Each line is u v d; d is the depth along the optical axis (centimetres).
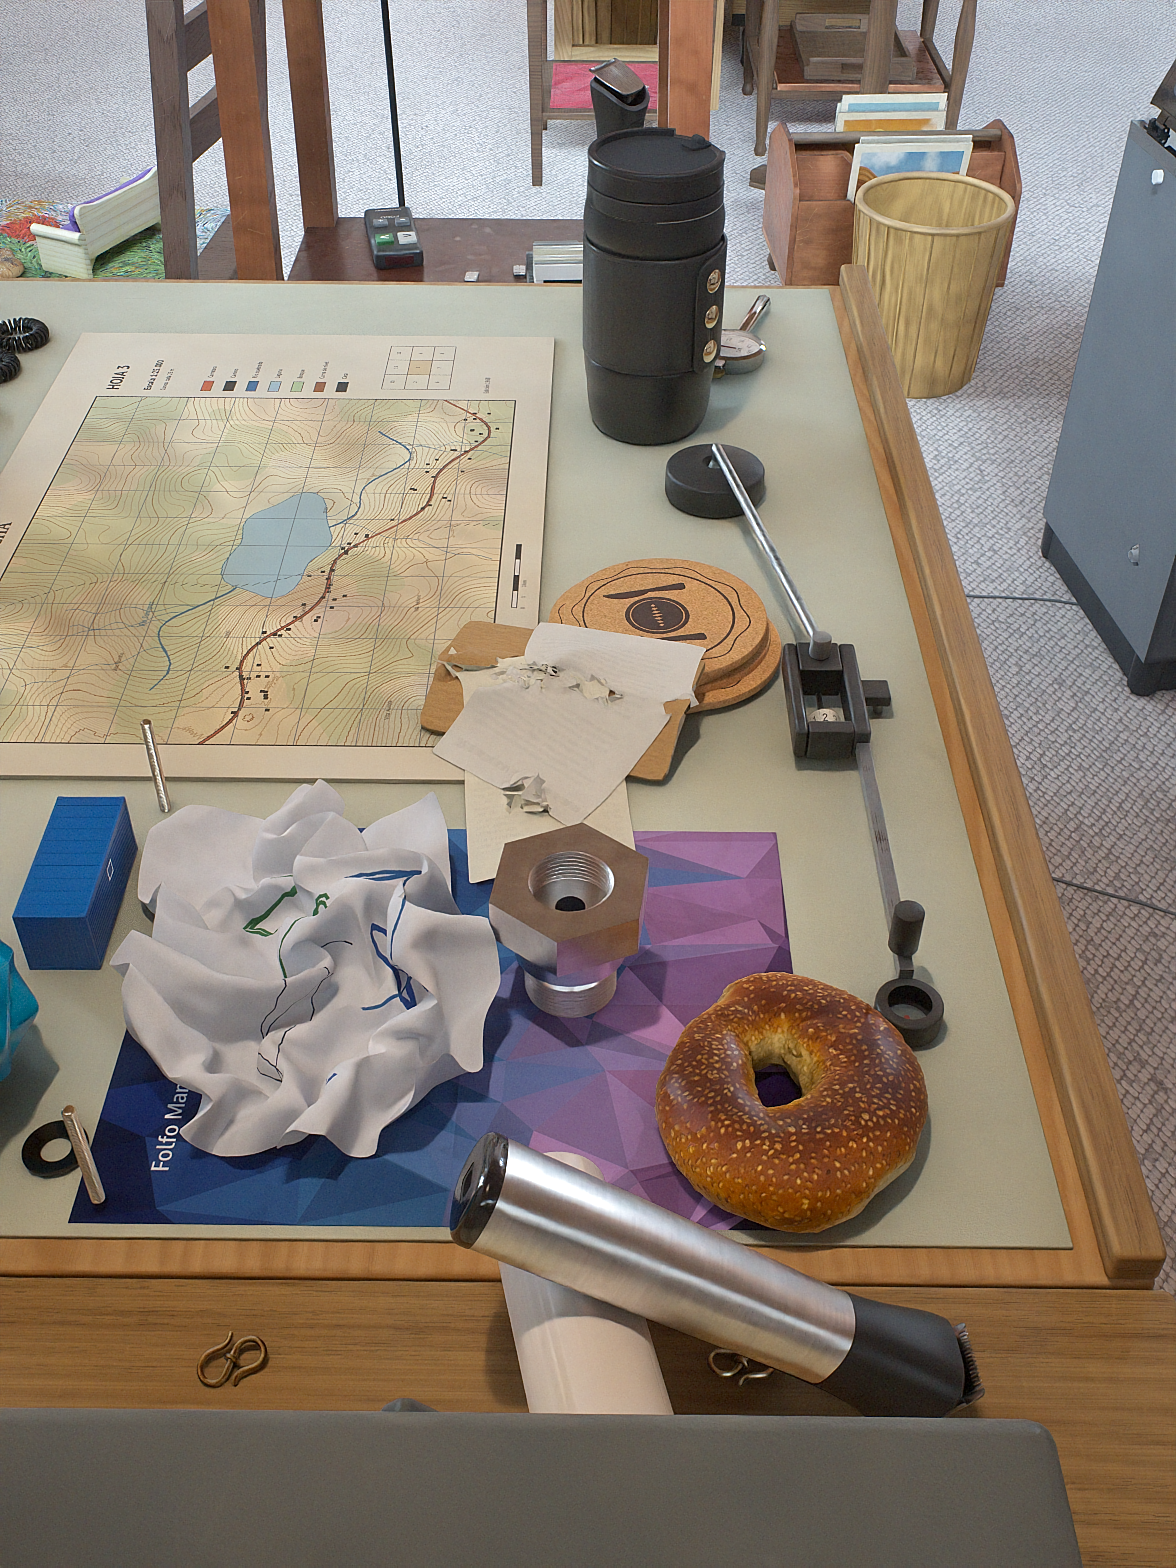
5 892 65.1
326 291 110.3
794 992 58.0
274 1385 48.8
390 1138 55.8
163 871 64.8
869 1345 46.2
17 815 68.7
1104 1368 49.4
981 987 61.5
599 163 84.1
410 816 65.6
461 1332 50.2
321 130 154.2
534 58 350.6
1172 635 214.1
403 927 57.1
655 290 86.6
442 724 72.3
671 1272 44.8
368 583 82.1
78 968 61.8
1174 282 199.4
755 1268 46.2
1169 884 193.6
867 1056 55.3
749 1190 51.7
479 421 95.5
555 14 396.1
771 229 319.9
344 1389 48.8
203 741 72.2
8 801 69.4
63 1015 60.1
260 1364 49.1
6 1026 53.8
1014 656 229.3
